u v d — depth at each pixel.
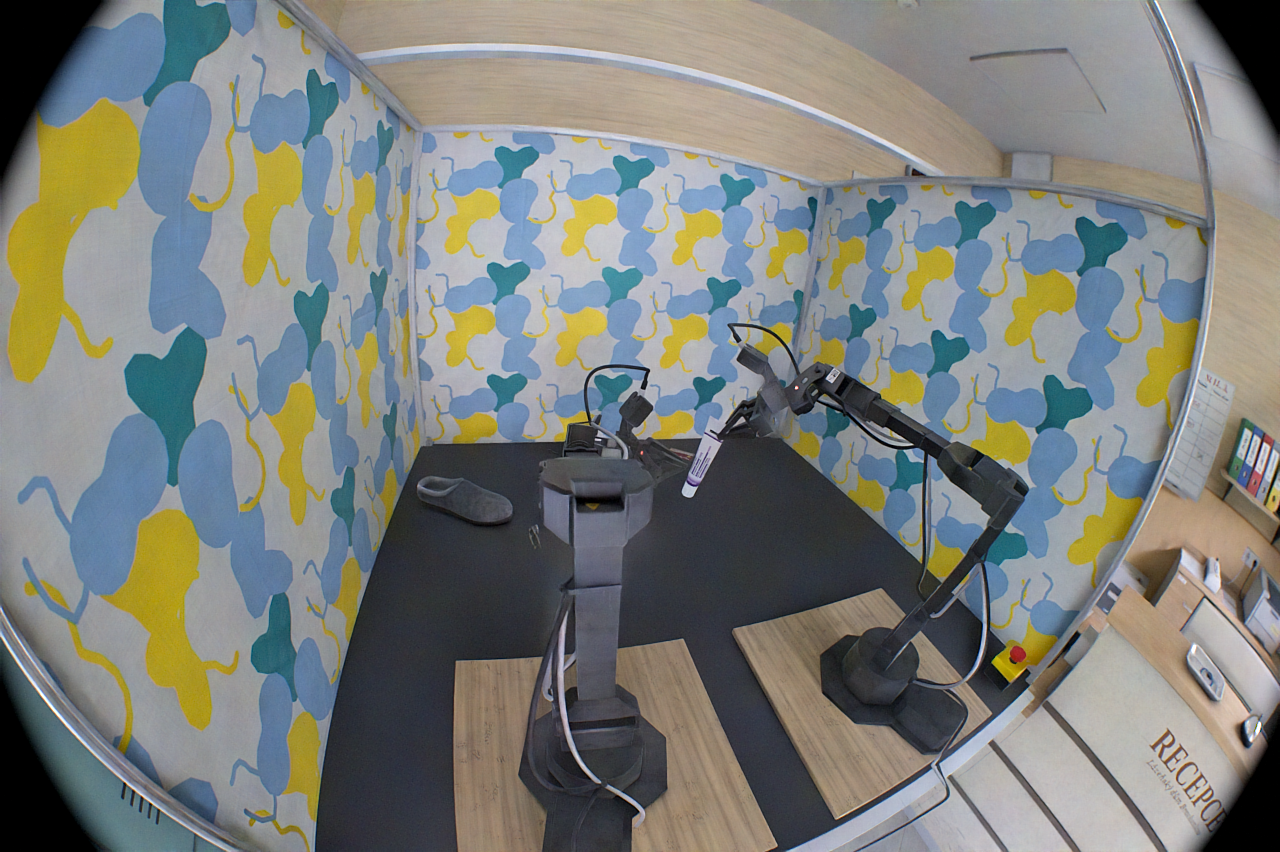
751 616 0.788
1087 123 1.032
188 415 0.247
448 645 0.633
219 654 0.239
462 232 1.058
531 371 1.292
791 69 1.533
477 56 0.507
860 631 0.734
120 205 0.104
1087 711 0.453
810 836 0.375
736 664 0.676
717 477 1.305
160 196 0.151
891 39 1.305
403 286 1.013
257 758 0.231
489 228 1.076
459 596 0.744
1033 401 0.659
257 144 0.275
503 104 1.329
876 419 0.564
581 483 0.346
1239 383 0.607
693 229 1.236
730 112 1.581
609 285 1.245
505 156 0.998
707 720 0.555
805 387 0.645
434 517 0.954
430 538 0.882
